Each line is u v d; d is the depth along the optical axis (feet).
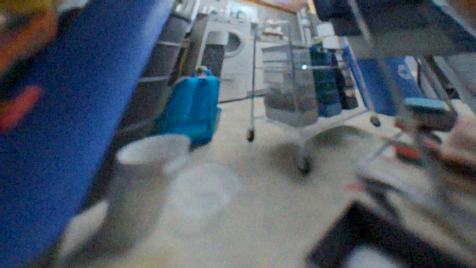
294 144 2.568
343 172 1.881
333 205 1.442
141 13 1.714
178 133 2.501
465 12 2.089
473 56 2.772
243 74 6.468
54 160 0.997
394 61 4.443
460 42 2.237
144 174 1.316
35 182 0.924
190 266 1.017
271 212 1.383
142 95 2.016
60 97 1.119
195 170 1.959
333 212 1.373
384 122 3.473
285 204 1.460
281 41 12.647
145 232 1.204
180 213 1.387
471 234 1.180
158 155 1.726
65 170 1.021
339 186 1.666
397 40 2.206
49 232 0.928
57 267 1.023
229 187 1.674
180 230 1.242
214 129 2.781
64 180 1.009
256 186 1.684
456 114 2.454
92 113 1.192
